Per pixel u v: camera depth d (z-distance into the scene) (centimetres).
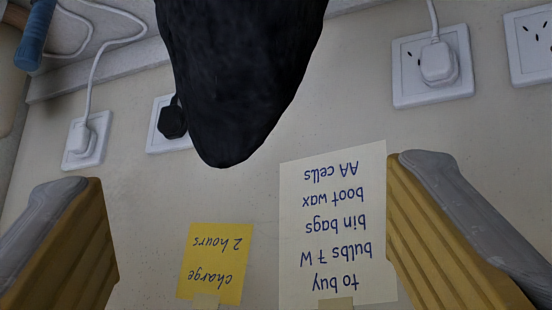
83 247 9.9
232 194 64.7
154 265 66.5
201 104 28.6
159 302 64.0
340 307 52.9
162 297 64.1
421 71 54.8
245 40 25.9
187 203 67.6
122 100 81.6
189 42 26.9
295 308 55.2
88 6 76.1
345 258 54.6
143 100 79.2
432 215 8.9
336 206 57.3
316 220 57.9
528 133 50.3
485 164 51.3
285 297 56.2
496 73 54.1
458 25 57.3
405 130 56.8
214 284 61.1
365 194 56.2
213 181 66.9
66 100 89.1
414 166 10.5
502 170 50.3
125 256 69.4
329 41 66.3
